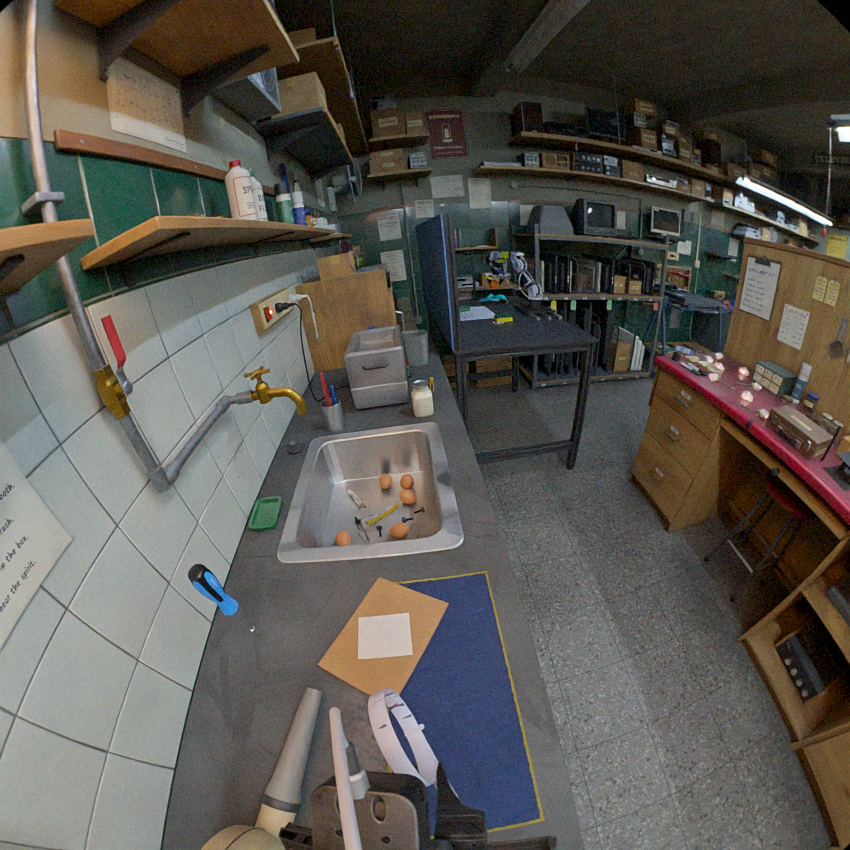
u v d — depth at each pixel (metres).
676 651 0.954
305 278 1.516
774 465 0.769
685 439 1.285
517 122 1.950
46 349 0.252
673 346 2.978
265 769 0.308
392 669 0.451
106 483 0.351
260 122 0.868
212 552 0.596
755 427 0.830
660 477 1.510
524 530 1.687
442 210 2.560
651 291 2.454
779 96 0.684
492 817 0.245
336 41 0.647
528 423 2.528
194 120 0.488
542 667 1.070
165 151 0.424
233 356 0.794
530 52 1.113
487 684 0.416
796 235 2.220
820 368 0.767
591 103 1.877
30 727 0.118
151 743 0.267
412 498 0.983
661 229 2.487
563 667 1.050
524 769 0.295
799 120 0.872
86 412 0.324
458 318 1.427
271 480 0.906
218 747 0.327
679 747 0.638
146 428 0.455
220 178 0.651
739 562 1.175
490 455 1.903
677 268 2.810
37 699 0.144
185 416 0.574
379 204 2.497
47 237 0.143
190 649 0.441
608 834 0.473
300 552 0.679
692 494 1.298
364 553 0.666
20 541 0.194
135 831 0.149
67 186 0.229
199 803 0.242
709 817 0.376
